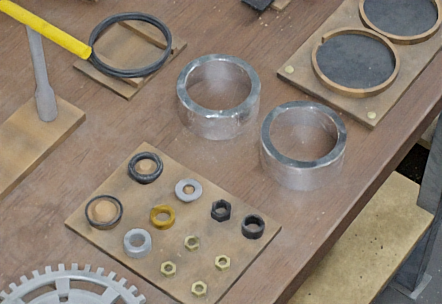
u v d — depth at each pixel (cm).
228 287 101.6
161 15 123.5
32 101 114.2
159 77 117.9
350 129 113.9
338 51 118.8
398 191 182.8
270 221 106.0
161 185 108.4
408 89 117.3
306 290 171.2
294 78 116.8
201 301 100.6
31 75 117.9
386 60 118.1
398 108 115.6
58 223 106.5
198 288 101.4
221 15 123.5
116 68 115.3
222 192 108.0
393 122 114.5
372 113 113.7
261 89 117.0
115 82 116.6
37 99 110.2
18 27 122.2
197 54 119.9
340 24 121.7
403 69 117.8
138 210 106.6
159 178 108.9
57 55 119.7
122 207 105.5
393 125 114.3
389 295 200.2
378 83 116.1
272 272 103.4
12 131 111.8
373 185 111.1
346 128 113.9
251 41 121.2
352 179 110.0
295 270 103.6
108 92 116.6
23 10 102.0
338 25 121.6
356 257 175.0
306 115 112.8
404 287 200.8
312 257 105.1
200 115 110.2
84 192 108.8
